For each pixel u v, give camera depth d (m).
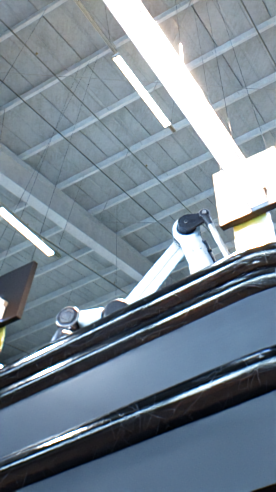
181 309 0.421
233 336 0.376
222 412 0.339
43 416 0.434
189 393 0.352
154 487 0.328
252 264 0.415
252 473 0.298
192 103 2.093
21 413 0.454
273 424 0.312
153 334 0.424
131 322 0.450
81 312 0.856
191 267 0.941
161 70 1.994
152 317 0.440
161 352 0.407
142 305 0.453
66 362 0.460
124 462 0.356
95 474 0.363
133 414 0.368
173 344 0.406
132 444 0.362
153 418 0.357
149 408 0.363
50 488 0.378
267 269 0.404
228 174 2.333
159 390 0.379
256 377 0.332
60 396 0.440
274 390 0.328
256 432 0.315
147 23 1.872
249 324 0.375
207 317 0.405
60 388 0.448
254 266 0.414
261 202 2.451
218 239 0.943
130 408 0.375
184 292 0.435
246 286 0.398
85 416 0.405
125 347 0.432
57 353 0.478
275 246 0.421
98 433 0.375
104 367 0.434
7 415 0.463
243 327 0.376
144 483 0.335
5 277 3.337
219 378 0.346
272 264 0.412
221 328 0.388
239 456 0.310
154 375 0.393
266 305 0.379
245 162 2.391
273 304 0.376
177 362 0.389
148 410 0.362
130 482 0.341
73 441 0.383
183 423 0.349
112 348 0.438
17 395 0.470
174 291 0.441
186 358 0.387
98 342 0.461
